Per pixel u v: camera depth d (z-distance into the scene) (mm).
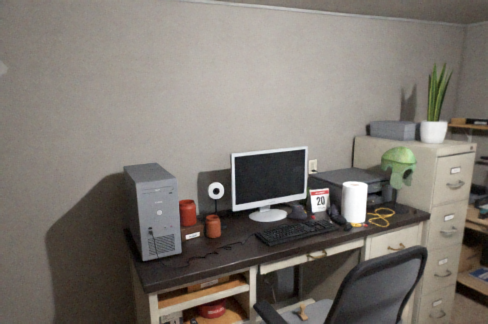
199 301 1461
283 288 2544
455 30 2766
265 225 1857
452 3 2082
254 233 1721
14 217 1687
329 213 1975
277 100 2190
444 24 2685
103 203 1857
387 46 2492
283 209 2101
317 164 2439
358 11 2233
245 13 1979
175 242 1517
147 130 1877
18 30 1540
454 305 2613
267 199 1937
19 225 1704
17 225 1700
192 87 1935
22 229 1713
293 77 2205
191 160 2023
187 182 2041
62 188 1753
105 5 1667
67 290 1870
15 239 1709
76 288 1889
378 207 2093
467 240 2793
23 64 1574
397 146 2167
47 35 1591
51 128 1676
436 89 2049
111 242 1919
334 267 2113
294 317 1720
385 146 2252
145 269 1422
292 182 1988
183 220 1691
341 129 2467
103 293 1960
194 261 1479
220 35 1943
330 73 2324
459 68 2883
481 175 2834
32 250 1753
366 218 1920
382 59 2497
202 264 1451
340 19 2268
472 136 2863
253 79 2087
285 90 2200
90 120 1744
